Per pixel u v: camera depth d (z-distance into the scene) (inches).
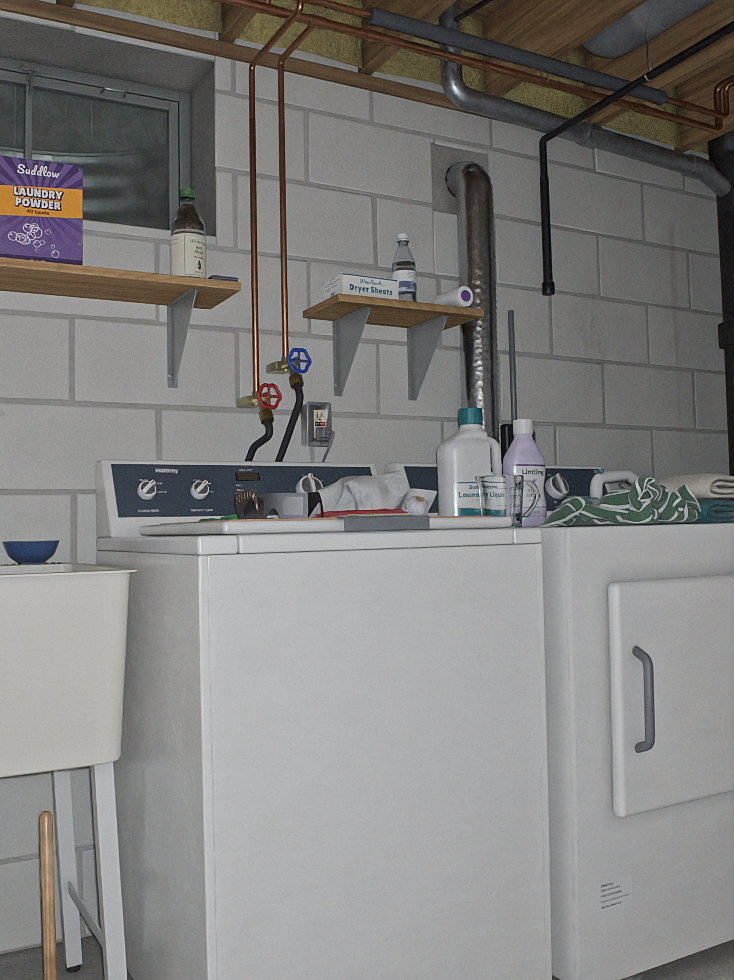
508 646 68.96
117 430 86.95
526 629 69.83
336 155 99.38
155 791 66.42
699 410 124.02
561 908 70.85
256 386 90.47
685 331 123.45
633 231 119.76
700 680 74.31
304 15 85.28
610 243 117.72
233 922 57.90
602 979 69.92
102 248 86.95
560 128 106.20
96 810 63.01
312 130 98.13
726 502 82.68
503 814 68.09
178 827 61.80
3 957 79.14
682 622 73.61
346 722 62.32
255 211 91.23
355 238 100.00
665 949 73.15
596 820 70.25
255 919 58.60
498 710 68.28
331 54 97.75
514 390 108.04
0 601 59.15
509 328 108.42
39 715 60.35
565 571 70.69
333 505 78.96
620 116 117.10
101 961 78.37
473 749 67.08
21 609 59.78
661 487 77.40
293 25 95.08
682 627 73.59
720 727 75.20
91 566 72.85
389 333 101.49
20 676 59.77
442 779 65.71
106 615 62.40
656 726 71.79
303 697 60.91
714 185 120.98
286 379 95.43
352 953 61.73
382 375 100.85
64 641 61.09
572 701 69.93
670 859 73.77
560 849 71.01
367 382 99.96
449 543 66.88
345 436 98.38
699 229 125.84
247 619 59.32
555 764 71.59
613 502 79.68
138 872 70.62
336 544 62.57
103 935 63.17
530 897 68.94
